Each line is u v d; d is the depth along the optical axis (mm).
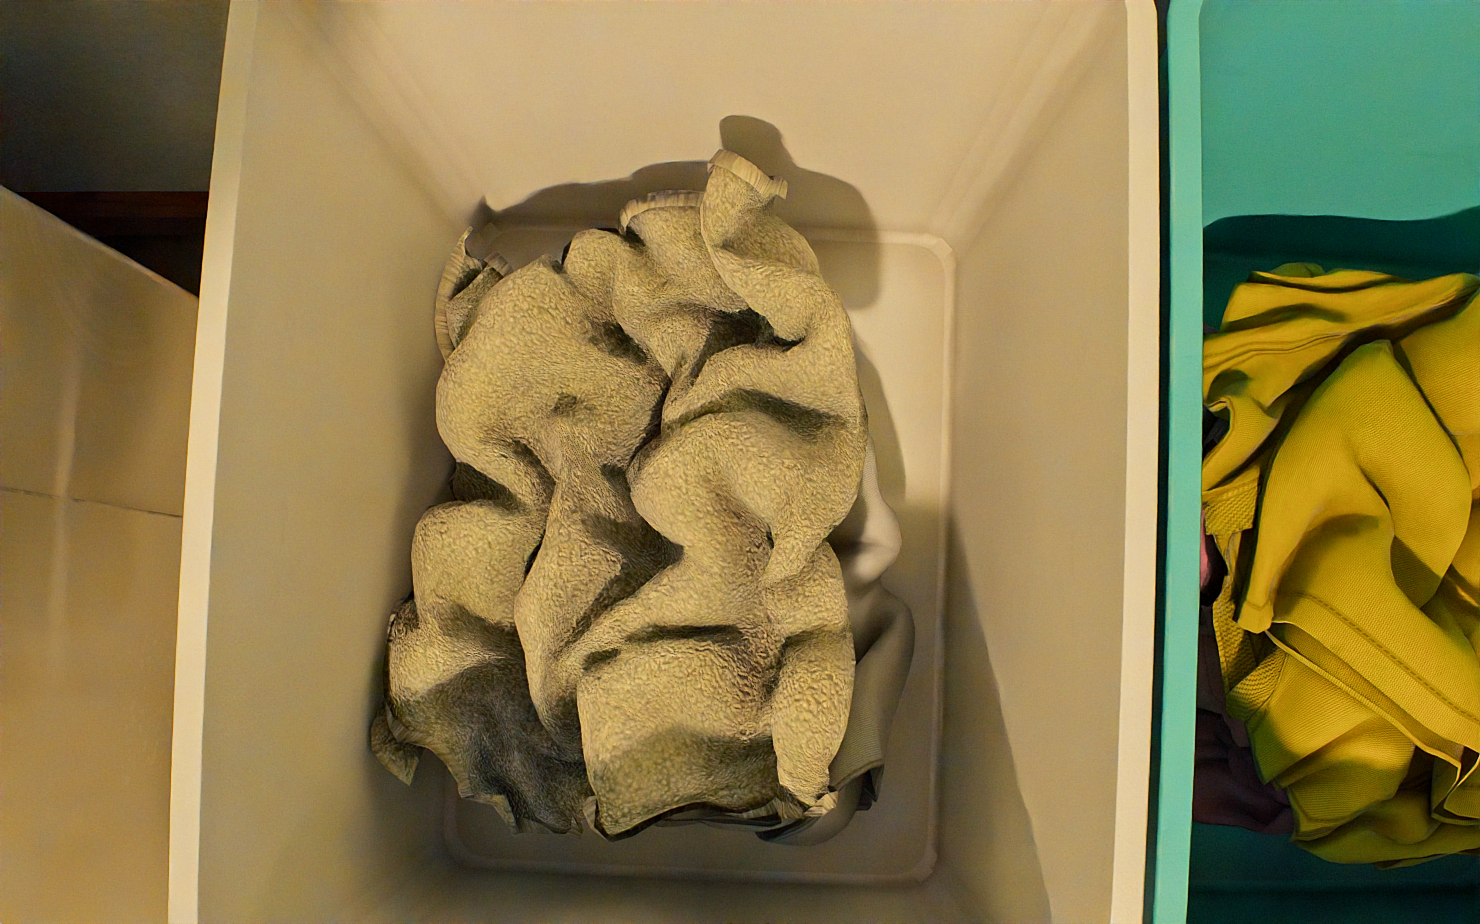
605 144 695
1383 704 608
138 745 718
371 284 635
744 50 580
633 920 700
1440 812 628
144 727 725
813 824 711
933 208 773
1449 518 648
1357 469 642
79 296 635
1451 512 647
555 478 690
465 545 662
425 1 541
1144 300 479
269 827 531
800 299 631
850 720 712
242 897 504
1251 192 718
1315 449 635
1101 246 514
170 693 760
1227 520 667
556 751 671
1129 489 474
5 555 576
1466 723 601
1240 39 543
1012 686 631
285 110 519
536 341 659
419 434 724
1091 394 522
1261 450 680
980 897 673
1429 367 661
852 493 643
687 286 674
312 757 578
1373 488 655
